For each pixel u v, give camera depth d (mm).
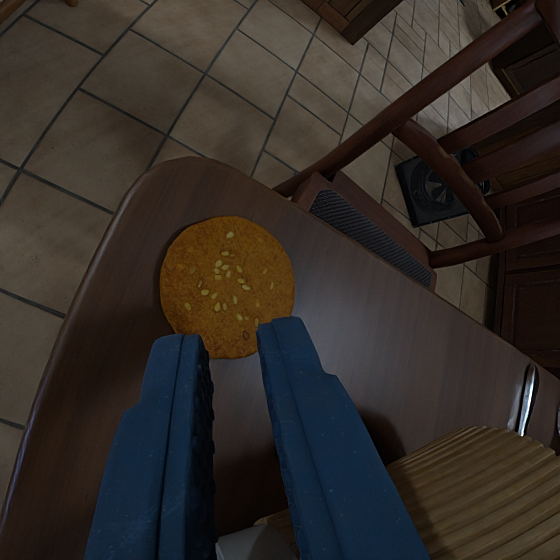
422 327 161
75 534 71
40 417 73
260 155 999
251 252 108
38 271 641
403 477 89
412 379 153
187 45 898
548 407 269
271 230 119
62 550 68
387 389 142
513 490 74
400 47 1580
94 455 78
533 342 1355
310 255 127
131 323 89
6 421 563
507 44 275
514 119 358
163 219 98
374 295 144
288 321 68
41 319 634
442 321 172
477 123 384
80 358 80
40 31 661
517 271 1583
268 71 1057
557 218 463
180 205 101
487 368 197
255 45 1041
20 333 606
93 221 718
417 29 1748
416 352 156
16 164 629
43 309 640
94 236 716
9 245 611
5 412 563
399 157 1403
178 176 102
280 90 1075
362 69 1351
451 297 1494
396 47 1556
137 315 90
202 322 96
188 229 98
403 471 93
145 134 807
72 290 678
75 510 73
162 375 54
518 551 58
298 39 1159
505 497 72
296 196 546
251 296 106
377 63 1426
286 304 113
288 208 124
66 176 691
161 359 58
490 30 278
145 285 93
